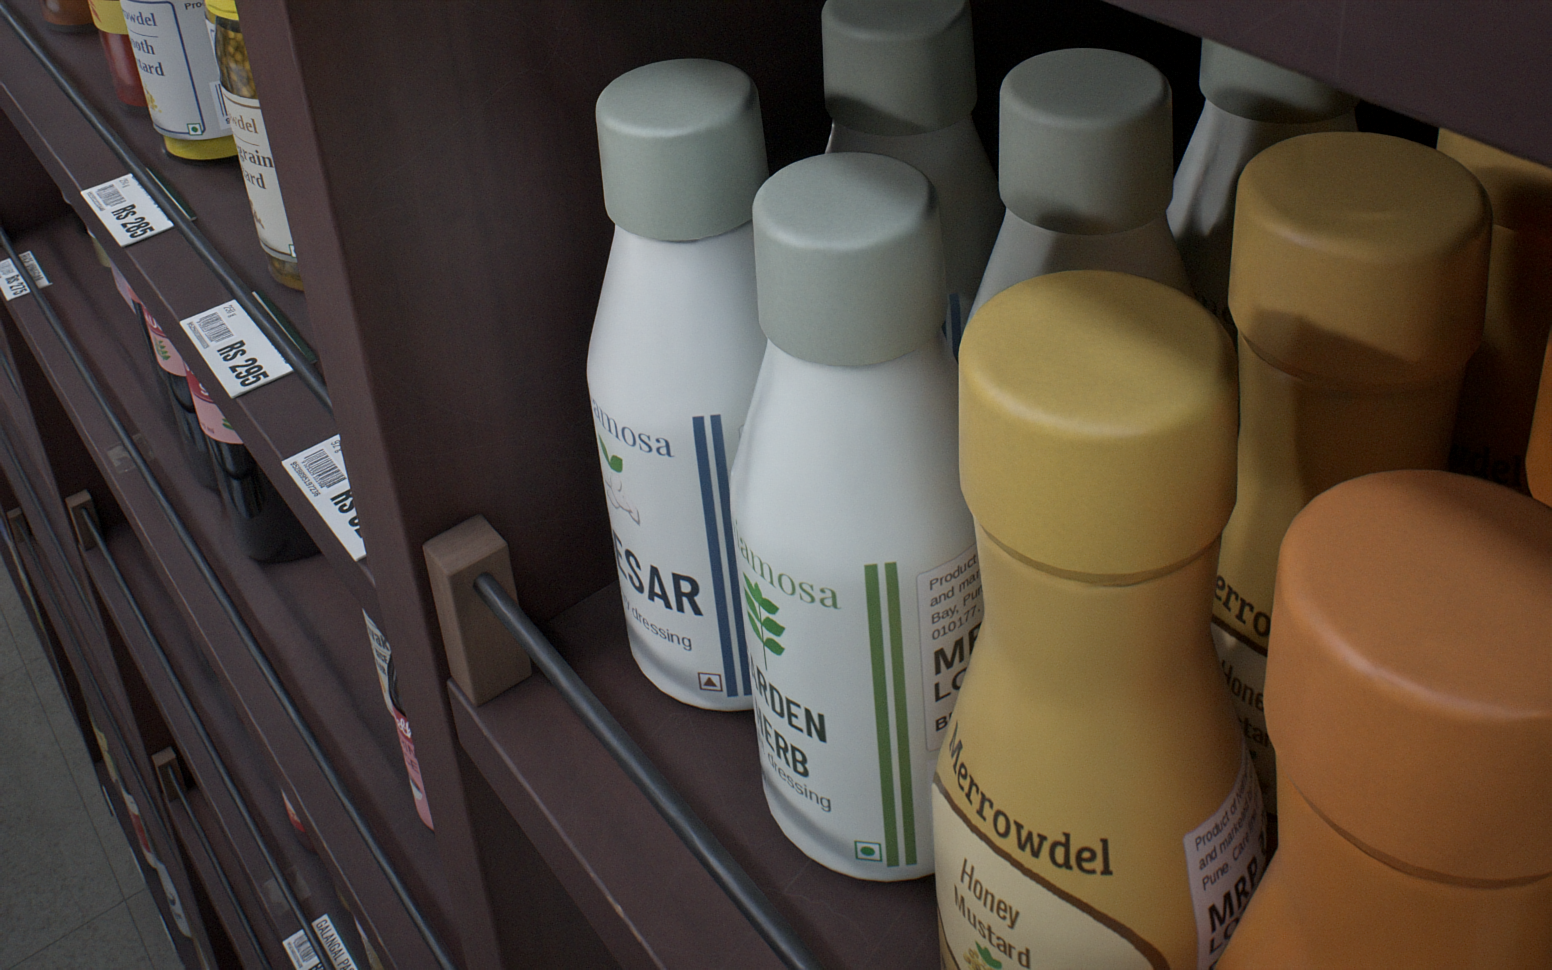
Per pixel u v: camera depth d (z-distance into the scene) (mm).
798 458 342
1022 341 290
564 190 428
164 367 948
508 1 401
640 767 368
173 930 2259
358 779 779
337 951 1023
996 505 286
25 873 2502
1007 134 373
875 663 350
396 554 442
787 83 465
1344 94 406
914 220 327
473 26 397
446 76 396
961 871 323
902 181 340
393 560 447
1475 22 120
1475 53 121
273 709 822
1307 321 320
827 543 341
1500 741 213
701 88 387
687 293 386
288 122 393
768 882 386
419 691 472
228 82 602
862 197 336
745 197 383
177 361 937
